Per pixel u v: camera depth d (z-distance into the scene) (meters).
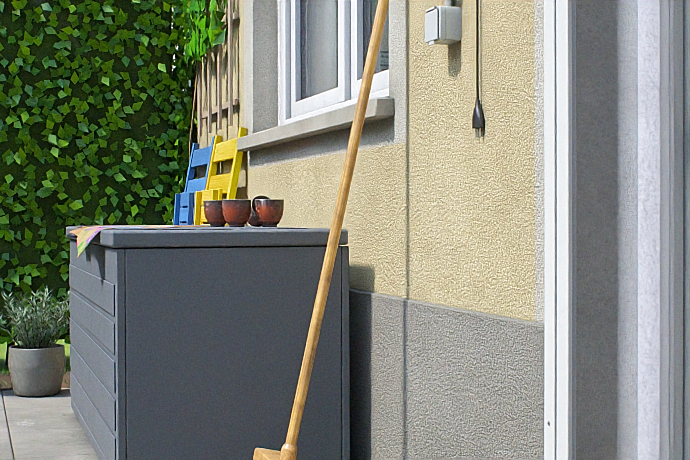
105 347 2.689
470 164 2.154
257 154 3.738
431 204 2.337
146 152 4.799
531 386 1.911
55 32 4.653
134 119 4.781
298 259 2.615
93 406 2.933
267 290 2.592
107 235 2.529
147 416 2.510
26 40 4.624
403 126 2.484
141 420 2.506
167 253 2.520
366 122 2.675
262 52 3.815
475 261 2.136
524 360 1.935
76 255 3.400
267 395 2.595
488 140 2.079
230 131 4.120
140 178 4.792
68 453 3.020
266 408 2.595
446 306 2.260
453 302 2.234
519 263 1.965
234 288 2.568
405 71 2.470
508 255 2.005
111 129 4.747
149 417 2.512
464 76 2.177
